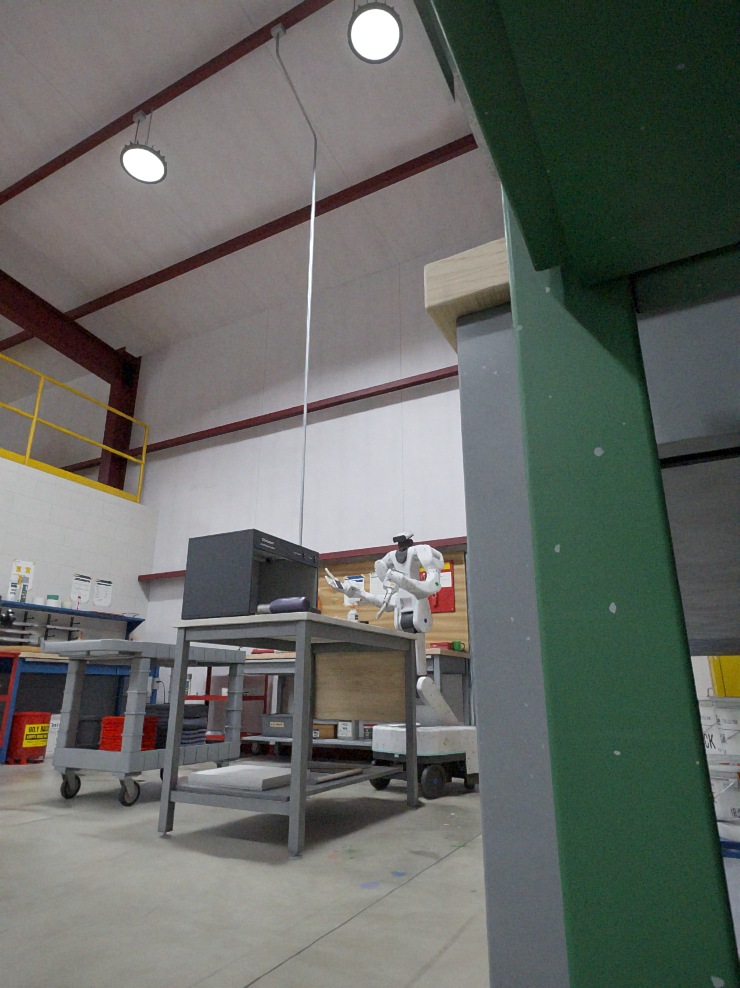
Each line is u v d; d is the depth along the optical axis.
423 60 4.685
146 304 7.492
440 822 2.780
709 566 0.681
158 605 6.981
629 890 0.169
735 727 2.262
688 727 0.173
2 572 5.592
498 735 0.345
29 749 4.897
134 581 6.934
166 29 4.571
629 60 0.145
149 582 7.128
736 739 2.256
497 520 0.381
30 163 5.710
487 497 0.388
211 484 7.110
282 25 4.315
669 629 0.182
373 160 5.503
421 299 6.358
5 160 5.693
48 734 5.109
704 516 0.488
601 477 0.204
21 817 2.856
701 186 0.182
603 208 0.190
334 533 6.068
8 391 9.586
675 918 0.162
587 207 0.190
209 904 1.704
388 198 5.874
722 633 1.457
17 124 5.348
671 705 0.176
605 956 0.168
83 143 5.423
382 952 1.396
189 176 5.755
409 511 5.721
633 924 0.167
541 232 0.208
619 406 0.208
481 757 0.346
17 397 9.745
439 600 5.247
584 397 0.215
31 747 4.910
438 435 5.798
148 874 1.980
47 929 1.522
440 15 0.142
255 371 7.282
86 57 4.789
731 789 1.814
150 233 6.431
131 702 3.213
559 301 0.230
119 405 8.119
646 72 0.148
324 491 6.275
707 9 0.135
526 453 0.220
